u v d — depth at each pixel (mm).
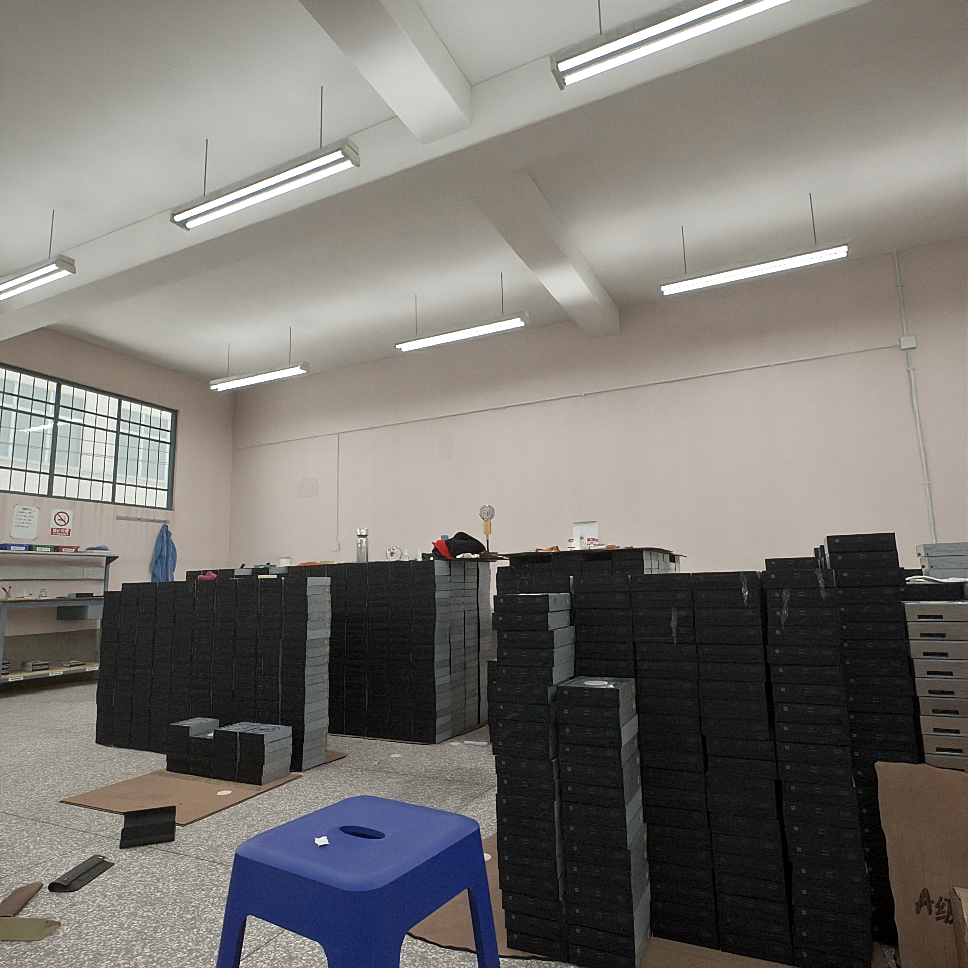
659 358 5810
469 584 3830
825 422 5139
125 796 2592
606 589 1621
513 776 1482
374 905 796
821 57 2747
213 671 3202
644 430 5784
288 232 3993
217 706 3160
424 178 3497
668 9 2423
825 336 5222
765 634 1642
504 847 1469
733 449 5423
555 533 6032
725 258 5128
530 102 3113
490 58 3123
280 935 1534
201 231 4096
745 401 5431
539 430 6245
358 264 5081
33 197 4125
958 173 4111
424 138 3327
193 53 3052
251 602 3148
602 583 1628
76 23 2876
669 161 3924
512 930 1447
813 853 1360
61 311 5027
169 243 4226
